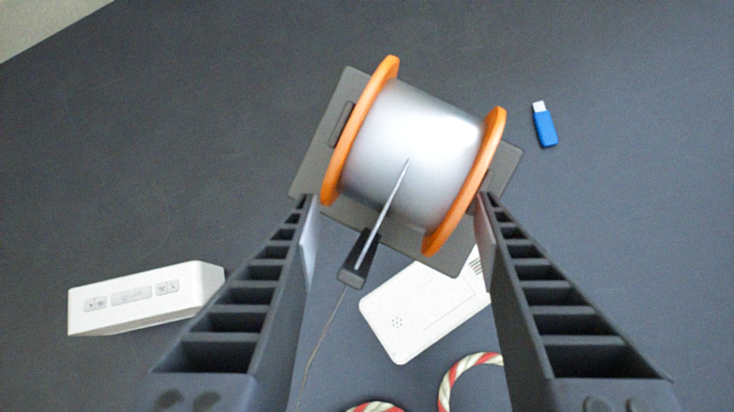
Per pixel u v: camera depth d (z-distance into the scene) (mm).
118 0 633
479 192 146
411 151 134
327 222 524
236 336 94
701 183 488
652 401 78
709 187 486
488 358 461
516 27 555
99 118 591
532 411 90
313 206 142
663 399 78
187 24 610
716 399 439
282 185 541
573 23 548
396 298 451
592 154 508
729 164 489
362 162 136
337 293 504
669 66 522
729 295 459
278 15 598
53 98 607
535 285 105
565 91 529
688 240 476
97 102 597
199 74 590
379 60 566
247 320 103
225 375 86
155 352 511
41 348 527
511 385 107
